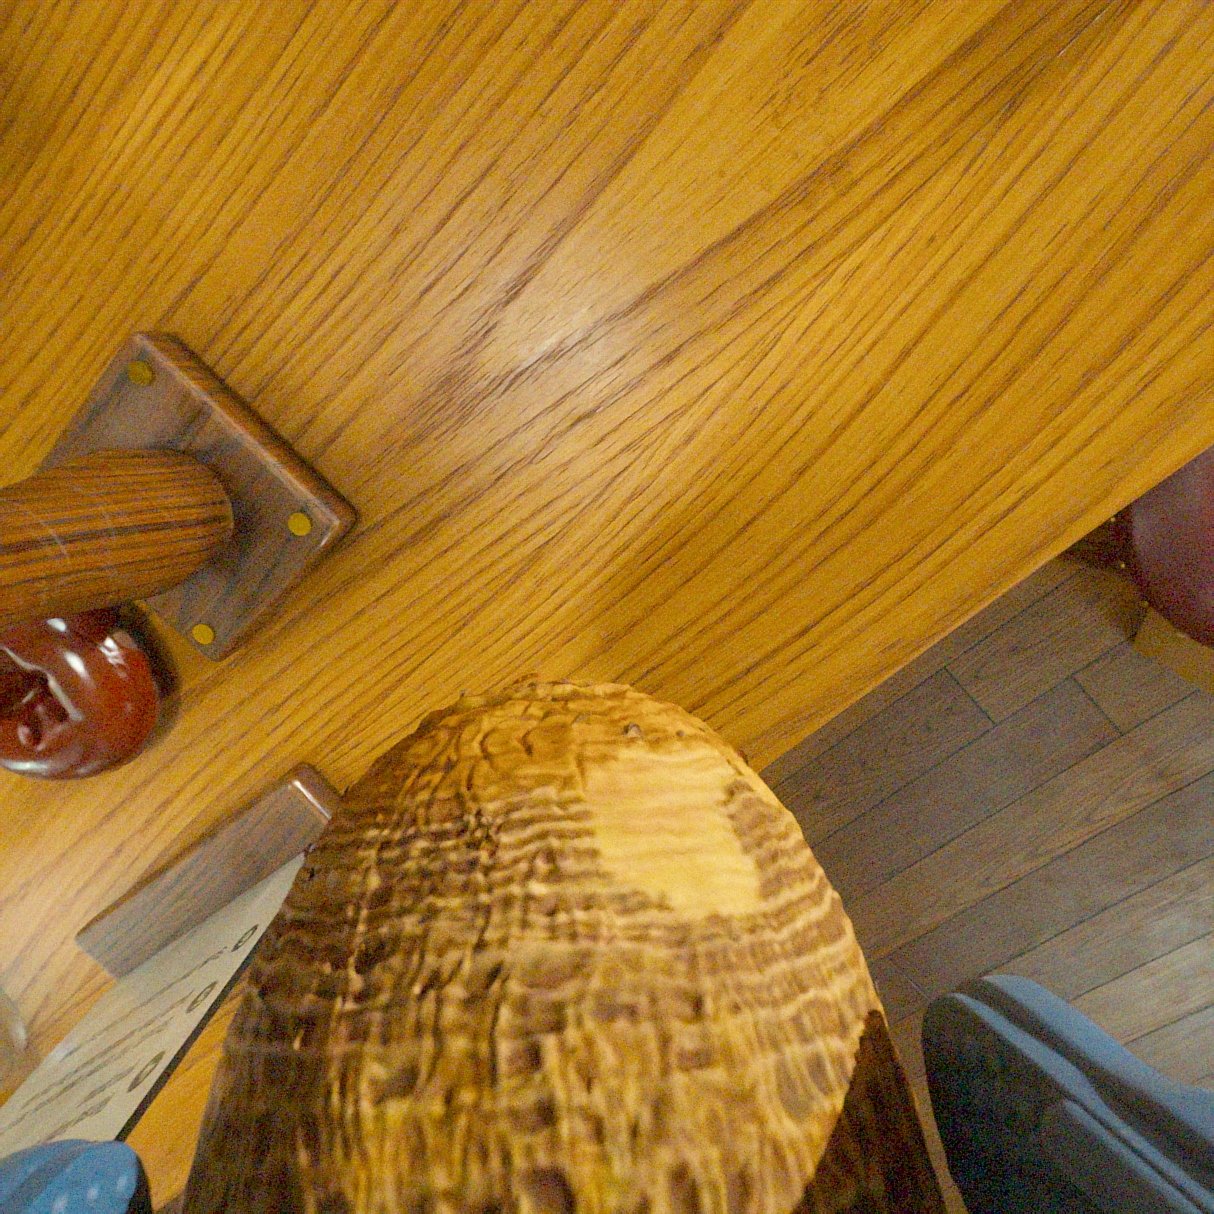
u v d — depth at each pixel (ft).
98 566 0.635
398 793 0.293
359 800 0.311
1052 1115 0.193
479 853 0.252
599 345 0.765
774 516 0.804
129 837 1.063
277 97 0.721
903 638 0.834
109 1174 0.240
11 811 1.070
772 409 0.767
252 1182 0.226
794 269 0.720
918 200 0.689
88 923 1.080
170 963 0.949
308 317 0.788
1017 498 0.769
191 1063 1.210
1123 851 4.755
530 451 0.810
